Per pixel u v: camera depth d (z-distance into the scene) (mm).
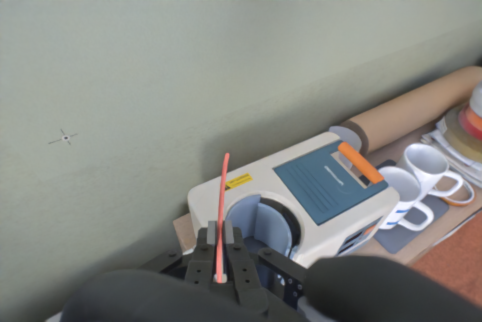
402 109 681
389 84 755
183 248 602
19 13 274
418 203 510
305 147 495
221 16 380
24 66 301
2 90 306
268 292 145
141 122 424
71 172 417
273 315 130
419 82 846
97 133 398
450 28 727
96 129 393
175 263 166
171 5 338
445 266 1470
